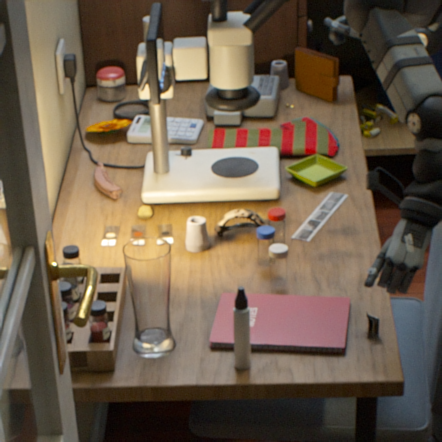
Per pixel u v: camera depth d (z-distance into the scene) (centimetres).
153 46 207.8
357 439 203.7
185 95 285.4
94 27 288.5
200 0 283.1
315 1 413.5
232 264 223.5
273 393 194.7
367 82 411.3
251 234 231.6
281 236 230.2
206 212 239.8
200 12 284.7
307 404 234.8
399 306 260.6
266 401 236.4
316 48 402.6
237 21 228.8
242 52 229.9
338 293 213.1
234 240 230.3
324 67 273.4
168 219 238.7
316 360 197.7
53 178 246.9
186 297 215.7
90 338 202.1
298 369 196.2
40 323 166.9
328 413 233.0
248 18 226.4
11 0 144.5
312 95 279.9
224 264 223.7
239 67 231.3
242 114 271.7
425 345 238.4
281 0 222.7
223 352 201.5
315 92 278.7
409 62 191.6
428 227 192.8
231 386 194.5
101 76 283.0
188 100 283.0
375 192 400.3
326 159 249.6
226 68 231.4
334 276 217.6
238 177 243.2
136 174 255.1
